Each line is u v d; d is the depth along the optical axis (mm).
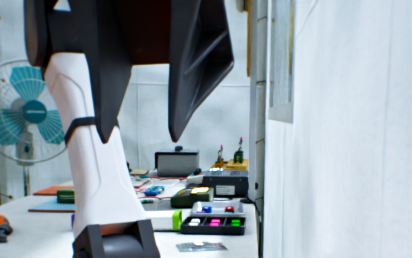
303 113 897
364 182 411
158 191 1980
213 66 365
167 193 2016
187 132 2858
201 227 1319
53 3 629
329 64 616
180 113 323
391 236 333
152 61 383
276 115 1754
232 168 2416
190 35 316
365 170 408
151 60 382
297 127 1020
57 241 1250
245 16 2762
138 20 361
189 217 1441
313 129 765
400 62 320
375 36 386
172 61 316
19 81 2396
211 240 1263
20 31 2821
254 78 1751
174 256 1119
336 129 555
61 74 608
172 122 316
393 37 337
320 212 666
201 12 344
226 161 2787
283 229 1374
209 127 2850
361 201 421
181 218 1418
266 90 2768
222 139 2856
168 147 2873
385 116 351
